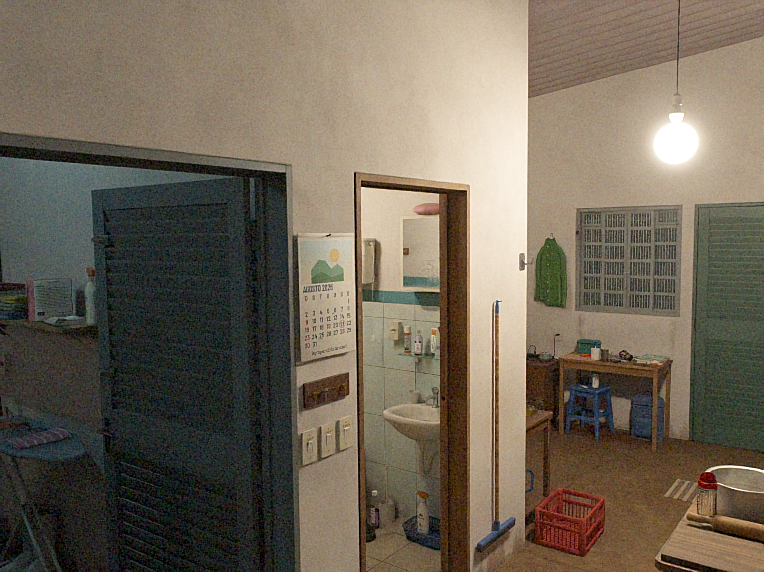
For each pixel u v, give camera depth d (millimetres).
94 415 3331
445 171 3007
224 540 2466
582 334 6329
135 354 2716
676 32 4947
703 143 5567
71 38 1604
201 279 2436
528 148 6534
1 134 1480
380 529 4110
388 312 4222
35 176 3536
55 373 3554
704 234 5611
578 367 5874
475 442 3340
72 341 3416
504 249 3515
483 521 3444
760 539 2244
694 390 5748
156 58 1793
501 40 3394
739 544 2194
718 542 2210
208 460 2479
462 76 3095
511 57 3492
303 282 2266
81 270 3309
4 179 3766
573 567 3615
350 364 2513
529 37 4765
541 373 6141
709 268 5612
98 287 2828
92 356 3303
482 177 3289
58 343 3510
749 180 5377
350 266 2466
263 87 2106
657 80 5755
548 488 4241
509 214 3546
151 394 2669
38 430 3397
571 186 6293
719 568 2039
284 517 2317
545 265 6443
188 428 2543
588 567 3614
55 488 3648
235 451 2384
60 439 3217
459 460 3294
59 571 3250
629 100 5911
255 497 2365
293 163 2227
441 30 2934
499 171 3433
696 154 5606
